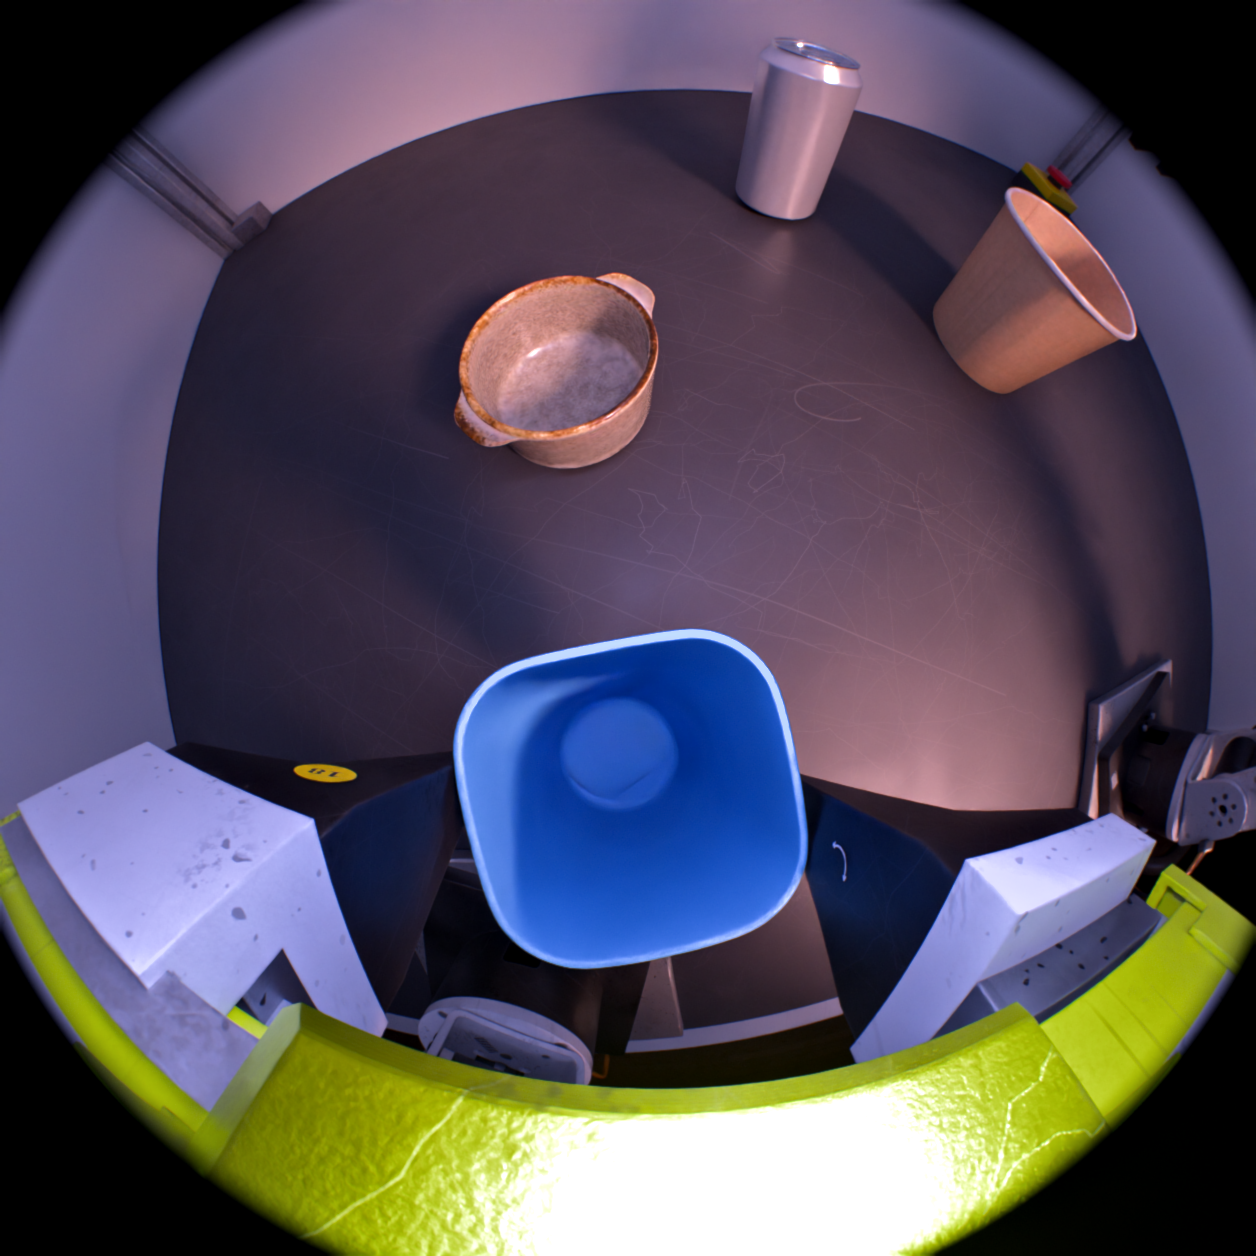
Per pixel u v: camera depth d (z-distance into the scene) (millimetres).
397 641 246
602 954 72
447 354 245
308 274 252
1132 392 219
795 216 224
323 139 187
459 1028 140
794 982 237
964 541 233
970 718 233
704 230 238
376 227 249
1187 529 215
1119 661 225
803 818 77
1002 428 230
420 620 246
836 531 236
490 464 244
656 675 122
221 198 178
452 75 170
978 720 232
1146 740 193
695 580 240
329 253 251
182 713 256
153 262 148
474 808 76
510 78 196
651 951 71
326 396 249
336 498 248
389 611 246
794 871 76
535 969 183
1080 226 207
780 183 193
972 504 232
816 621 237
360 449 247
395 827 53
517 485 243
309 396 250
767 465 238
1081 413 225
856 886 56
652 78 220
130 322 155
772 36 137
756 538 238
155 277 162
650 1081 1059
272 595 250
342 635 248
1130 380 219
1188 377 159
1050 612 229
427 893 62
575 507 242
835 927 59
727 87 229
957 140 216
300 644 249
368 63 109
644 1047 244
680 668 109
